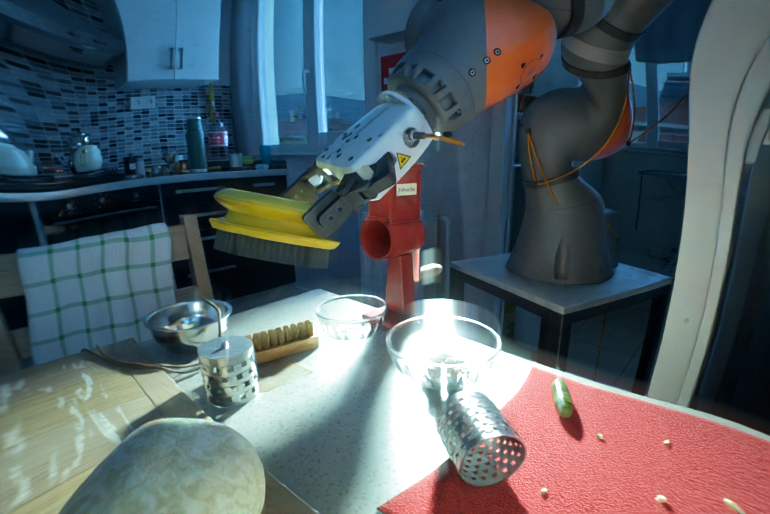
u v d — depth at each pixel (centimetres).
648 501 25.8
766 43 40.4
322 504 28.0
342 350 51.3
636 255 294.3
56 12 171.1
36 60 194.0
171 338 47.8
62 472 27.5
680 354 53.8
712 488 27.1
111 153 227.6
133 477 20.0
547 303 78.8
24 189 162.0
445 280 175.6
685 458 29.5
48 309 61.0
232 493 21.5
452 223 177.7
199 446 23.2
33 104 194.2
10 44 189.1
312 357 49.6
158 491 19.6
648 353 96.2
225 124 279.9
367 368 47.0
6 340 58.7
